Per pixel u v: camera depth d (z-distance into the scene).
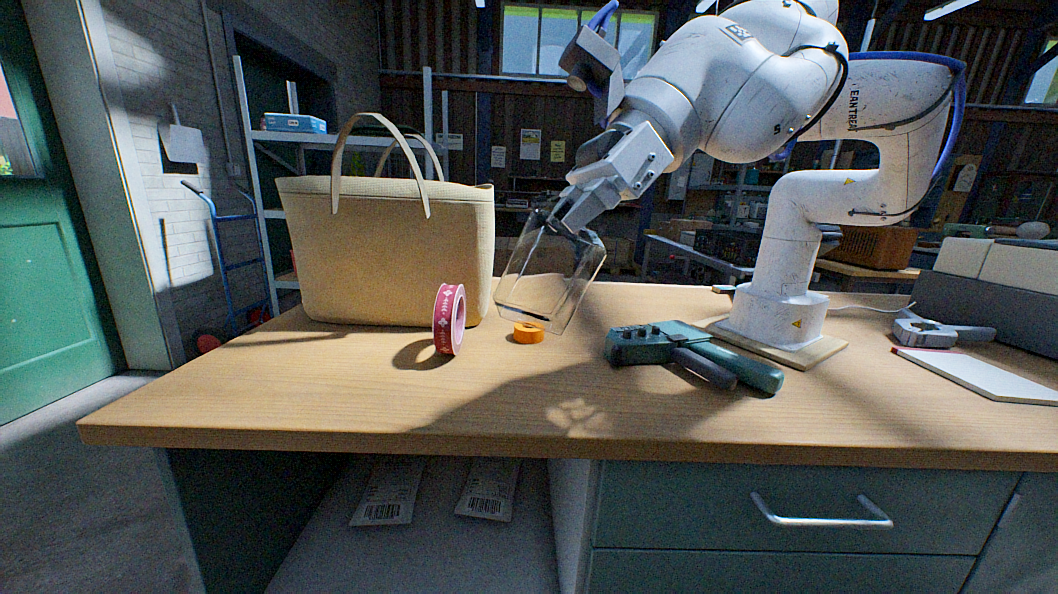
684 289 0.934
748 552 0.429
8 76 1.548
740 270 2.117
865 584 0.445
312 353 0.494
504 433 0.353
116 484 1.309
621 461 0.386
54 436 1.527
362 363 0.474
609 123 0.302
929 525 0.419
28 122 1.611
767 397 0.440
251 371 0.441
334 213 0.528
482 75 4.839
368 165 4.638
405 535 0.670
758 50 0.242
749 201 5.239
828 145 5.223
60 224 1.738
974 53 4.925
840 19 4.786
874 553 0.435
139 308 1.969
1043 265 0.608
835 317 0.764
